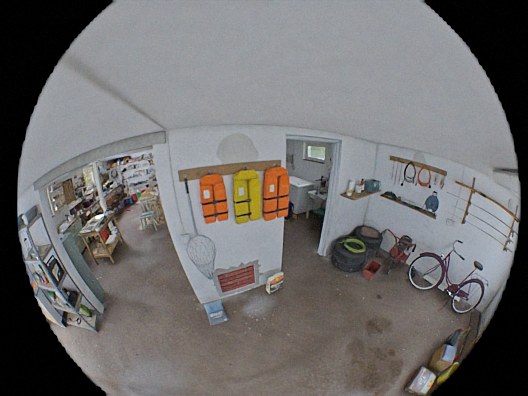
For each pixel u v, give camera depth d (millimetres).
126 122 427
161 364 716
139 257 2340
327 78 271
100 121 267
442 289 1150
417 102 224
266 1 62
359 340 1105
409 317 1106
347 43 123
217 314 1551
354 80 248
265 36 134
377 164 2558
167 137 1007
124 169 4751
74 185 1980
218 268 1656
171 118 623
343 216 2535
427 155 1570
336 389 583
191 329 1307
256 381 790
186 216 1306
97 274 1518
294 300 1841
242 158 1386
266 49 172
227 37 129
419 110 267
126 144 832
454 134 268
